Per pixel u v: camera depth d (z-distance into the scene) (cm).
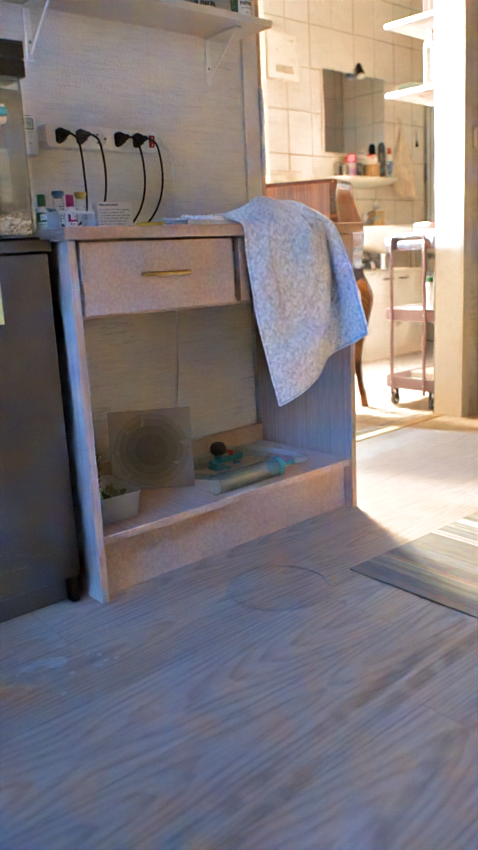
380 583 156.9
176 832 90.8
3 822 93.5
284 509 190.4
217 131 203.8
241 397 223.5
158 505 171.1
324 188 283.4
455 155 283.0
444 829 89.1
